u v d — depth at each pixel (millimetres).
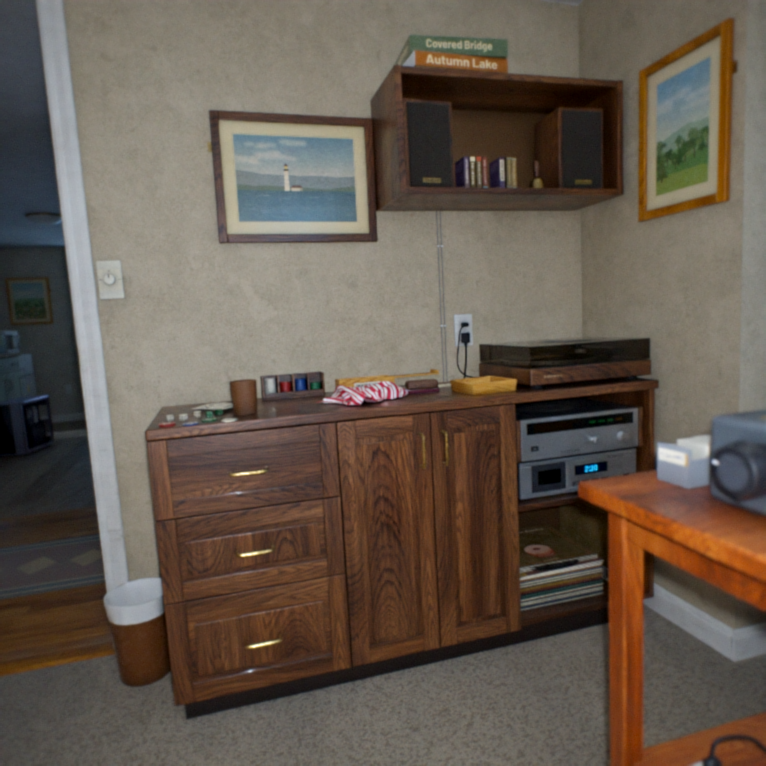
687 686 1548
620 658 829
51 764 1395
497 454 1656
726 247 1564
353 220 1916
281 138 1826
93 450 1766
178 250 1785
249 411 1526
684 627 1817
